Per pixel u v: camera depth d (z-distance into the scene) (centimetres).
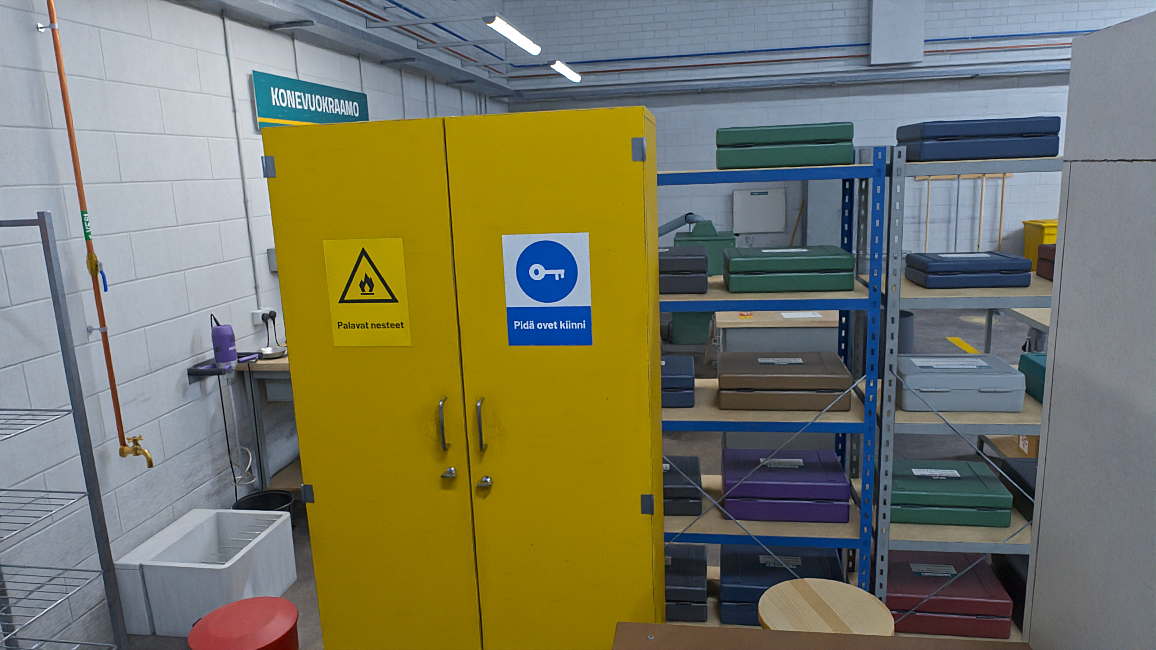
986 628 255.5
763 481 259.6
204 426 356.8
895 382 236.0
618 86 903.3
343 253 180.4
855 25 849.1
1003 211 863.7
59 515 275.0
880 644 137.6
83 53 287.5
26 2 262.7
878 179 224.8
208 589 294.8
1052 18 816.5
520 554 189.3
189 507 345.7
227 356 351.0
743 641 140.3
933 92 850.3
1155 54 101.5
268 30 412.4
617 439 179.0
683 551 296.5
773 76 873.6
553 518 185.8
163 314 330.1
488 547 190.3
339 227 179.3
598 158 166.5
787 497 258.9
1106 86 114.1
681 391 259.7
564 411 179.7
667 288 251.2
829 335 421.2
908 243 887.1
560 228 171.0
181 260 342.0
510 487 186.0
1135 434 107.5
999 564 276.0
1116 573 112.6
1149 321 103.9
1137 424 107.0
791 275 244.7
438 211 174.7
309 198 179.1
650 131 184.2
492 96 847.0
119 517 303.7
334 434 190.7
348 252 180.2
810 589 201.4
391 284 180.1
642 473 179.8
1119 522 111.8
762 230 904.0
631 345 173.9
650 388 177.5
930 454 456.8
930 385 244.3
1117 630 112.3
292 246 182.2
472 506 190.1
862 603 193.9
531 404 180.7
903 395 246.9
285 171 178.7
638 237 168.6
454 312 179.1
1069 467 127.2
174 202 337.6
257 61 402.0
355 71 517.0
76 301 283.7
